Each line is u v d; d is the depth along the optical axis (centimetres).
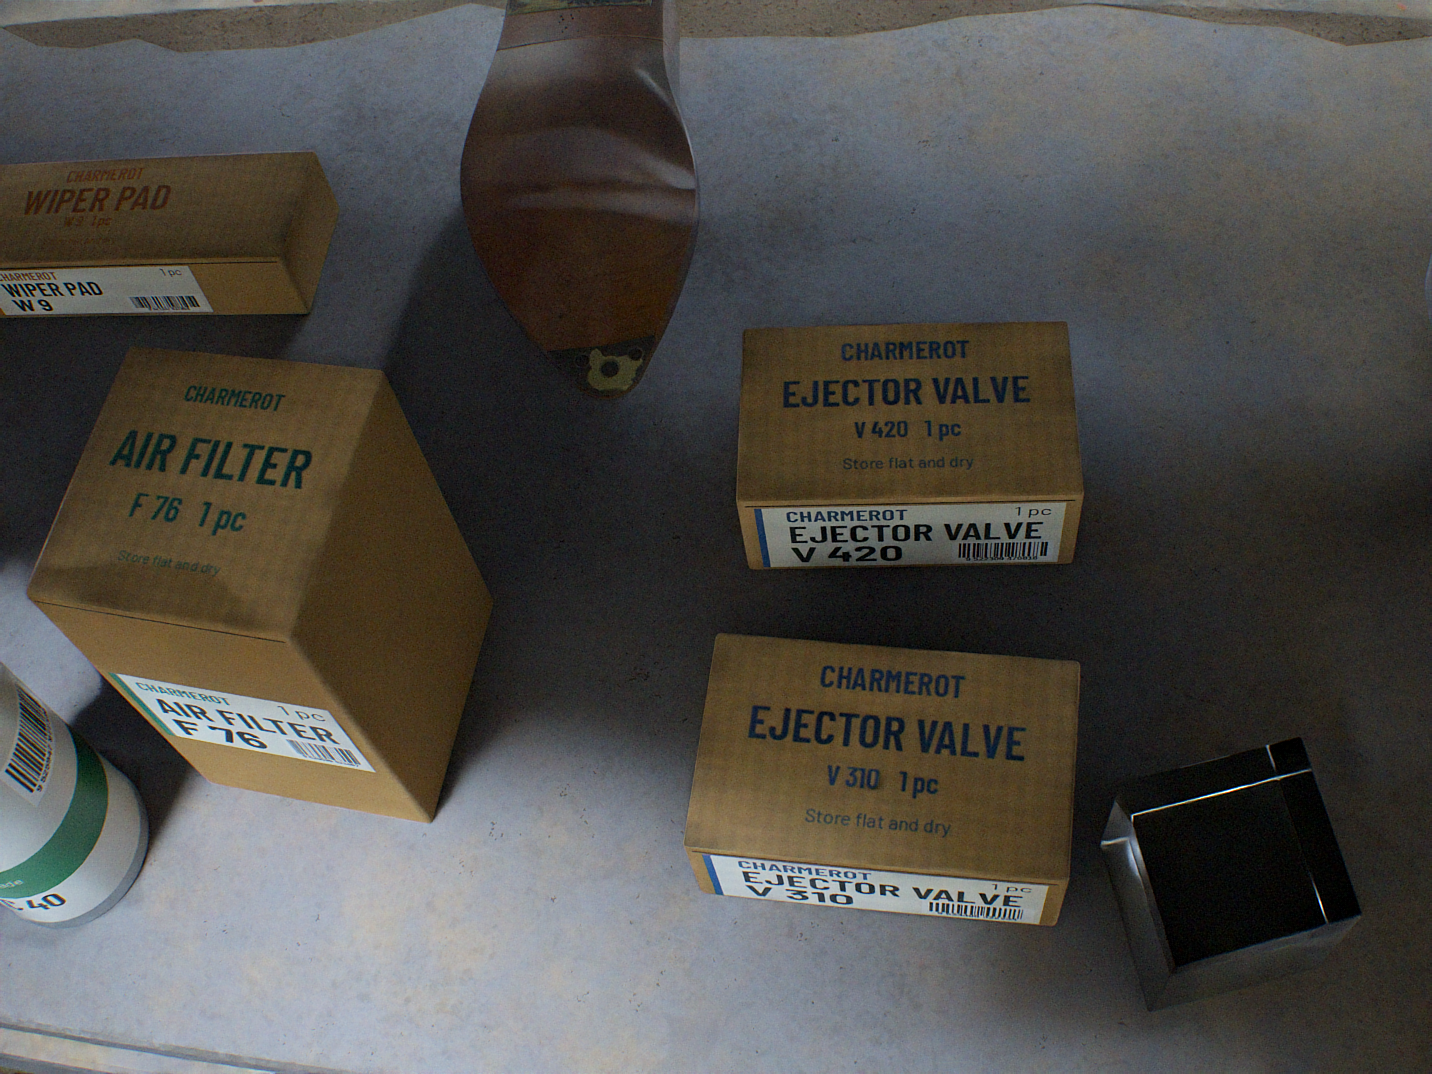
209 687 48.4
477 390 65.7
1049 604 58.7
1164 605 58.2
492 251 58.0
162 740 58.8
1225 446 61.4
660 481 62.7
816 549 58.7
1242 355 63.4
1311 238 66.1
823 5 75.2
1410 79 70.4
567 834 55.8
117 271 66.5
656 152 59.6
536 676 58.9
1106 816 54.4
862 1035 51.4
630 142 59.8
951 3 74.7
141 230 66.7
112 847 54.1
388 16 77.8
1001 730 51.0
